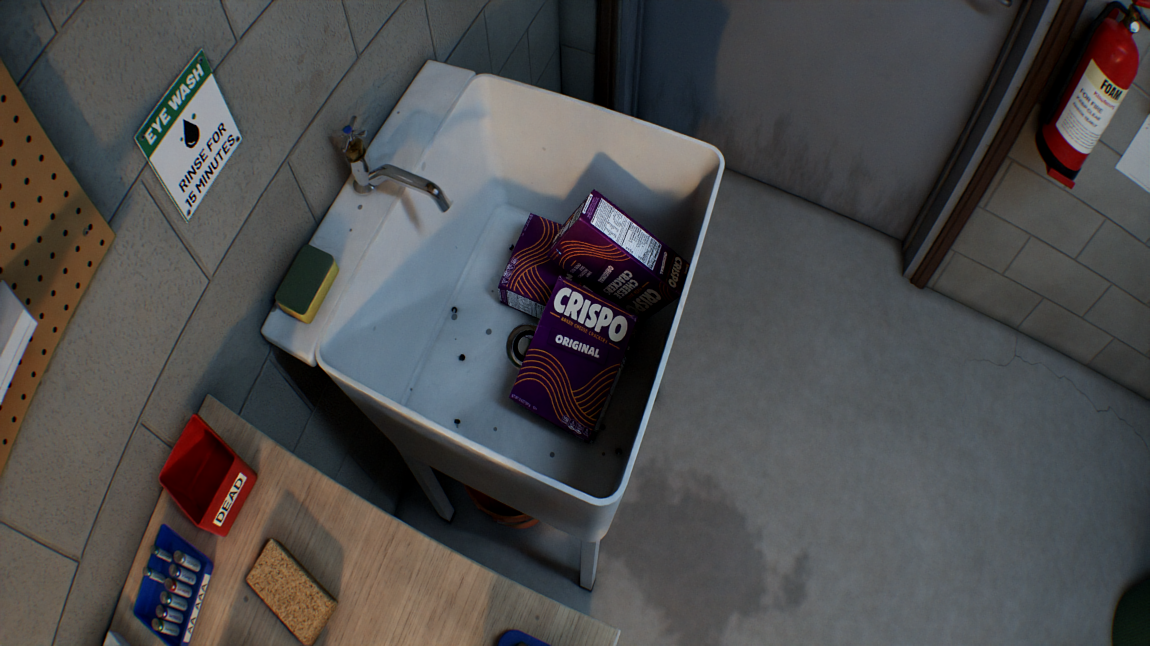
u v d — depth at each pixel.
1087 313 1.571
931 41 1.390
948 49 1.378
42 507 0.480
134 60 0.507
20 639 0.430
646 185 1.139
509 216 1.339
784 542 1.541
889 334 1.817
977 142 1.419
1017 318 1.770
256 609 0.641
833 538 1.538
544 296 1.174
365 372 0.997
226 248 0.753
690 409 1.722
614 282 1.099
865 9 1.427
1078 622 1.321
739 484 1.620
